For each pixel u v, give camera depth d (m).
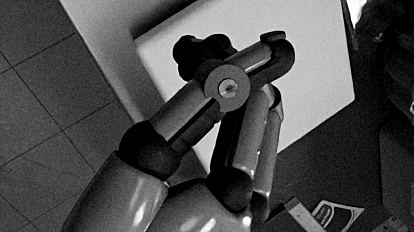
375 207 1.056
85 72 1.502
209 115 0.132
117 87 0.542
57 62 1.436
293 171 0.817
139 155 0.129
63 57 1.436
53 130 1.567
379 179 0.989
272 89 0.157
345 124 0.812
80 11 0.470
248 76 0.134
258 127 0.145
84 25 0.480
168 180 0.676
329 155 0.843
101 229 0.125
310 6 0.566
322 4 0.574
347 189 0.947
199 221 0.129
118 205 0.126
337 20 0.602
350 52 0.708
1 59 1.348
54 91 1.487
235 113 0.145
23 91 1.436
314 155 0.820
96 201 0.128
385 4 0.643
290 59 0.136
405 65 0.672
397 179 0.916
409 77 0.667
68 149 1.641
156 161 0.130
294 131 0.692
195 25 0.502
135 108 0.572
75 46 1.434
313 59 0.623
